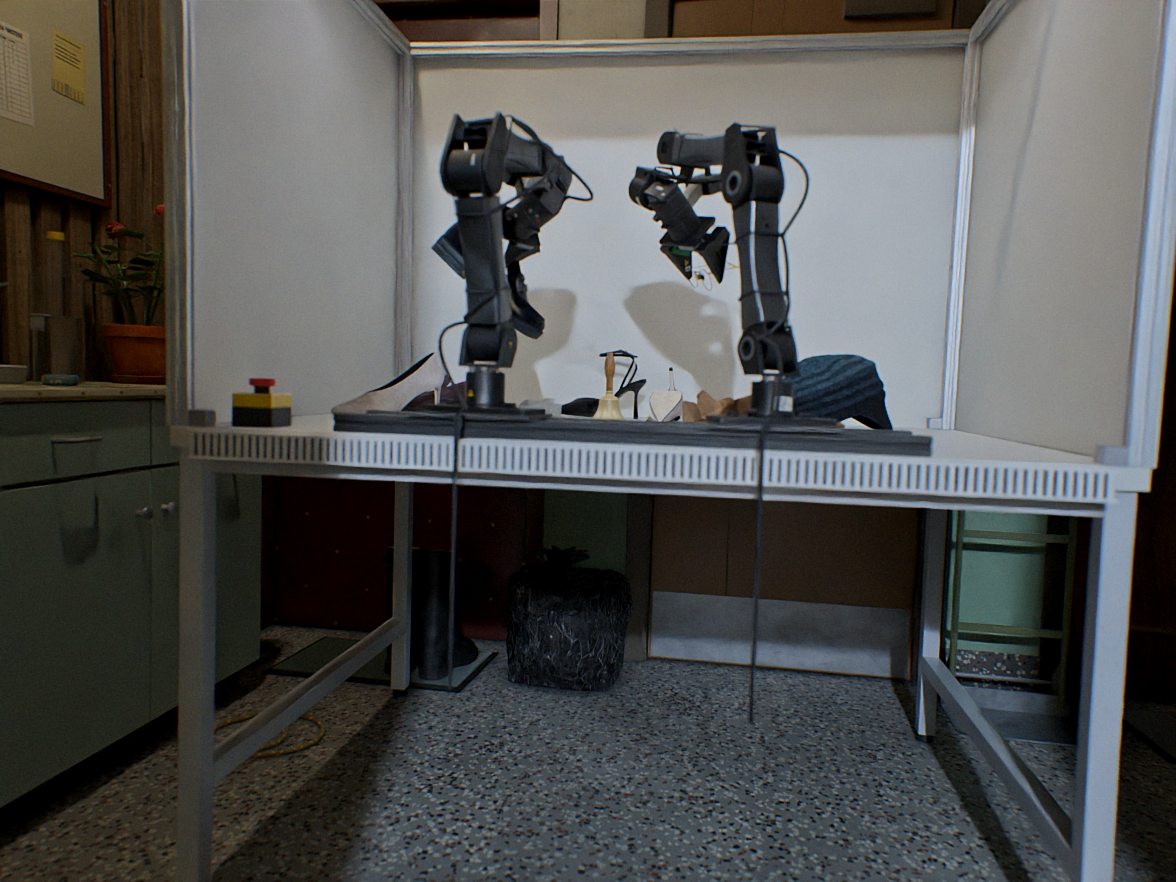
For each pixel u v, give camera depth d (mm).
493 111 2296
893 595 2642
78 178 2259
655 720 2280
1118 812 1889
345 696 2381
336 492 2943
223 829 1690
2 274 2082
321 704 2321
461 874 1557
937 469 1211
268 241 1669
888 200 2176
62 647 1708
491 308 1375
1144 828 1826
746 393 2255
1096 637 1233
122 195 2451
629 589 2571
